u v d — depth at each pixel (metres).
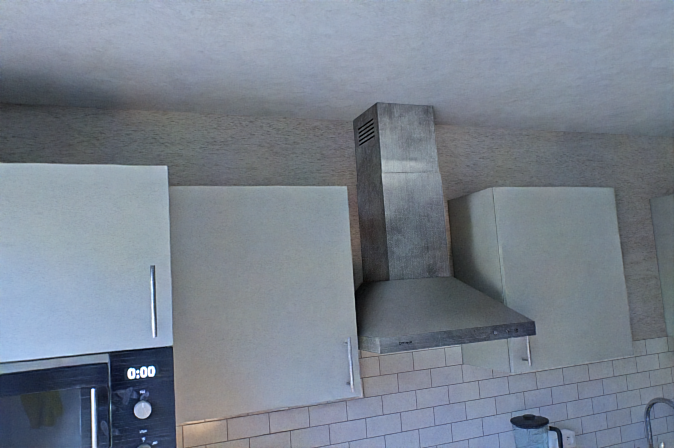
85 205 1.325
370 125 2.121
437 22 1.466
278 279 1.752
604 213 2.289
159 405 1.333
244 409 1.664
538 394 2.447
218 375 1.649
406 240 2.034
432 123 2.145
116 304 1.323
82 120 1.911
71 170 1.324
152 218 1.377
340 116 2.226
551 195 2.198
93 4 1.262
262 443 1.987
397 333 1.728
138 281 1.347
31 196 1.286
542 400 2.451
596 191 2.288
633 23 1.553
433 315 1.843
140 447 1.290
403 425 2.195
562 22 1.517
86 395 1.279
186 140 2.032
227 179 2.069
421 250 2.052
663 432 2.685
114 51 1.507
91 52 1.503
